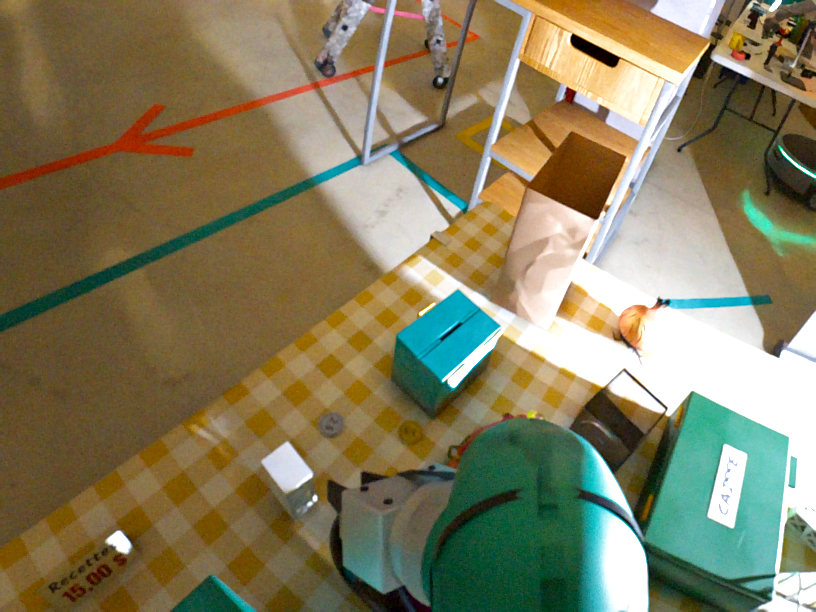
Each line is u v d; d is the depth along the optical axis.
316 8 2.440
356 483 0.270
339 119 1.685
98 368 0.476
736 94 4.190
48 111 0.855
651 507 0.309
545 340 0.528
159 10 1.622
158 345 0.606
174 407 0.523
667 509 0.308
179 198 0.959
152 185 0.932
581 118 1.706
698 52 1.370
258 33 1.917
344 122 1.685
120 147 0.954
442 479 0.191
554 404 0.442
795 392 0.563
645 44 1.235
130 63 1.255
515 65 1.257
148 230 0.815
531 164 1.306
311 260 1.054
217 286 0.819
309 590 0.170
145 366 0.550
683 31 1.554
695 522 0.301
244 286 0.866
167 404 0.519
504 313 0.544
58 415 0.350
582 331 0.565
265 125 1.426
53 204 0.670
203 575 0.136
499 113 1.290
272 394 0.304
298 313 0.890
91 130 0.924
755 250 2.007
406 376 0.371
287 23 2.135
